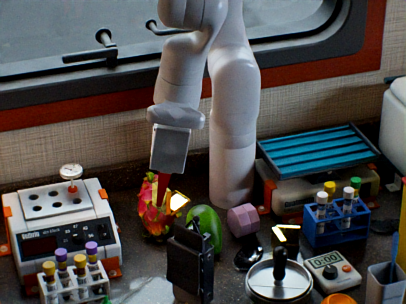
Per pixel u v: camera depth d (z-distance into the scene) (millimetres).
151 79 1769
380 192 1858
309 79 1897
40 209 1665
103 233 1626
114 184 1852
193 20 1326
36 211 1668
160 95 1414
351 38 1875
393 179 1899
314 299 1576
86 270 1549
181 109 1396
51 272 1482
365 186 1794
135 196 1848
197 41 1367
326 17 1885
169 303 1569
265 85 1868
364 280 1619
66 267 1528
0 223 1768
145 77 1762
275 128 1940
